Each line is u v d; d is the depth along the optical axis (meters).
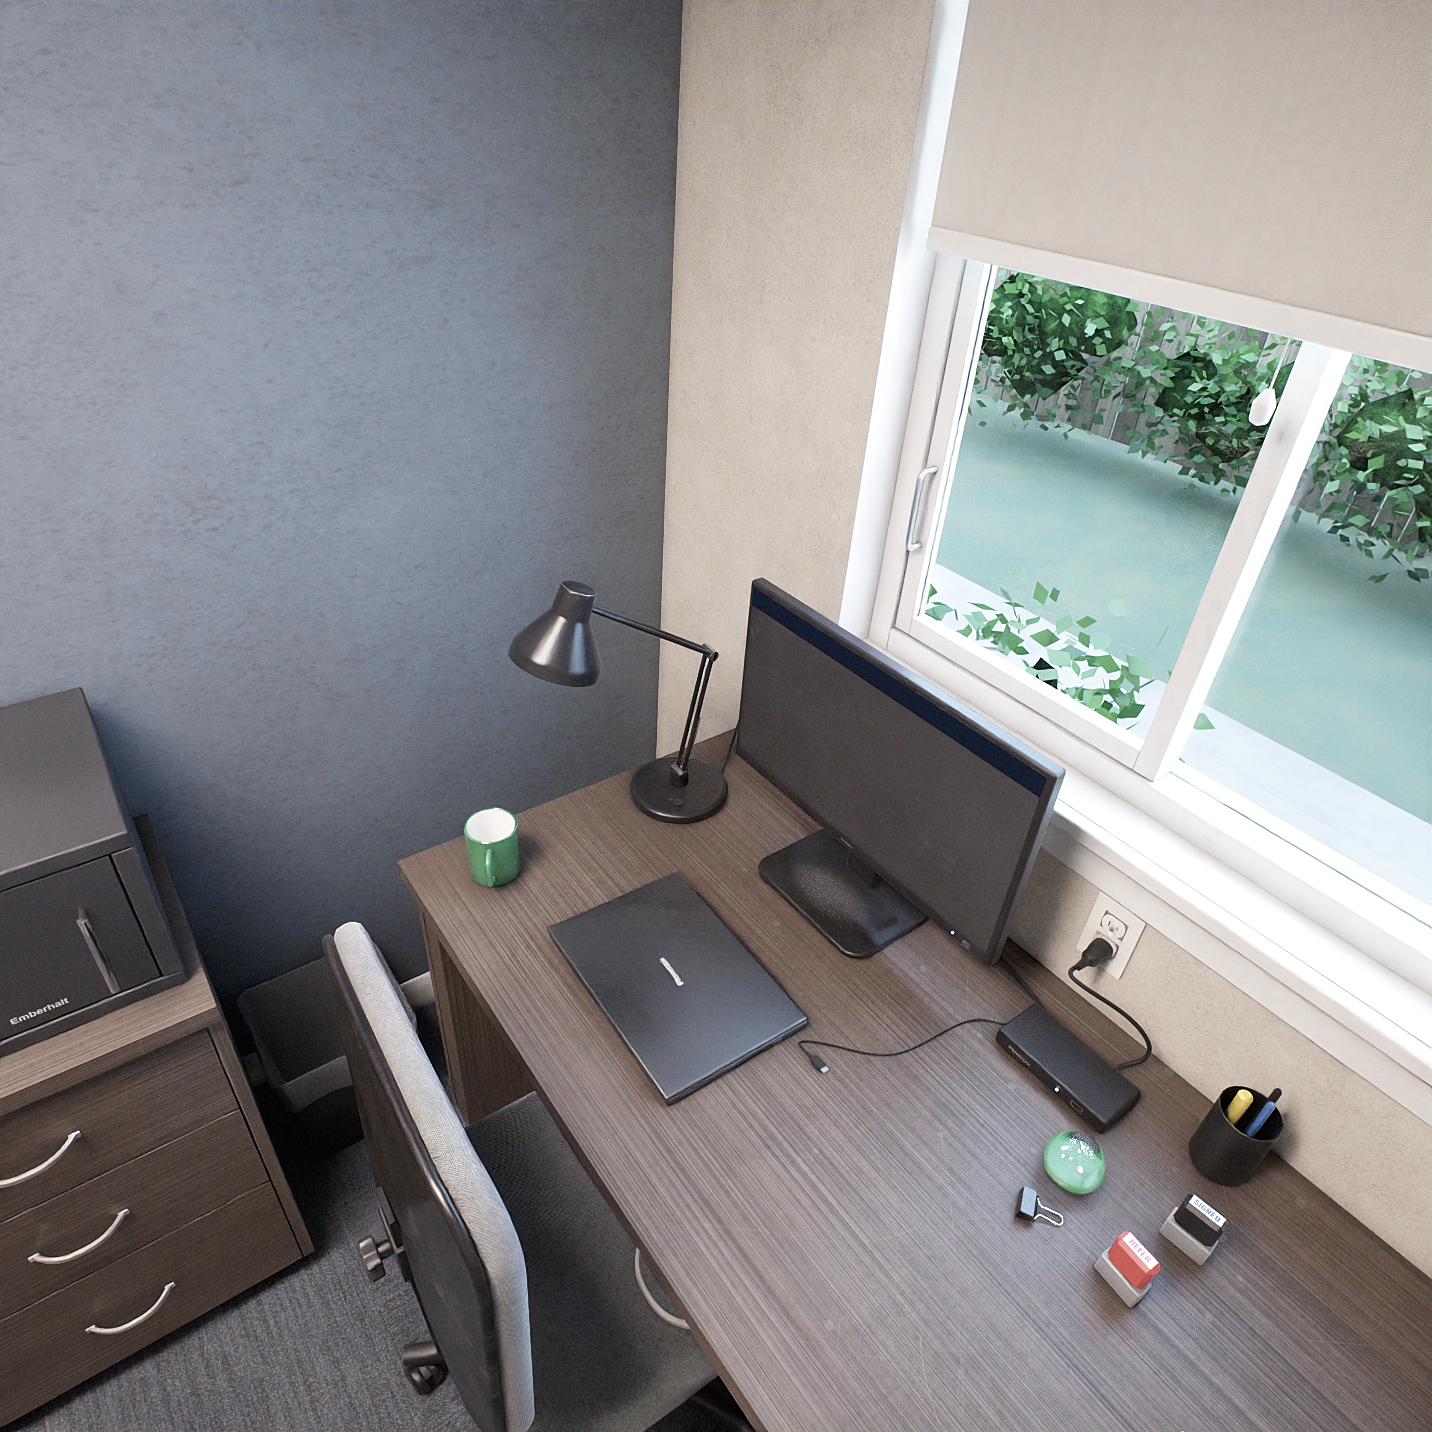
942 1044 1.239
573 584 1.289
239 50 1.077
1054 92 0.992
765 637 1.400
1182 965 1.166
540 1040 1.208
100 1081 1.155
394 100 1.200
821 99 1.208
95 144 1.041
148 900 1.128
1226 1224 0.987
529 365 1.500
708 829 1.561
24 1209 1.180
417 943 2.001
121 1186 1.261
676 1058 1.173
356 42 1.143
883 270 1.214
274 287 1.226
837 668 1.286
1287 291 0.873
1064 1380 0.917
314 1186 1.748
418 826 1.841
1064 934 1.312
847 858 1.477
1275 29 0.813
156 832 1.510
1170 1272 1.009
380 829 1.787
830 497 1.429
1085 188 0.998
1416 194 0.770
